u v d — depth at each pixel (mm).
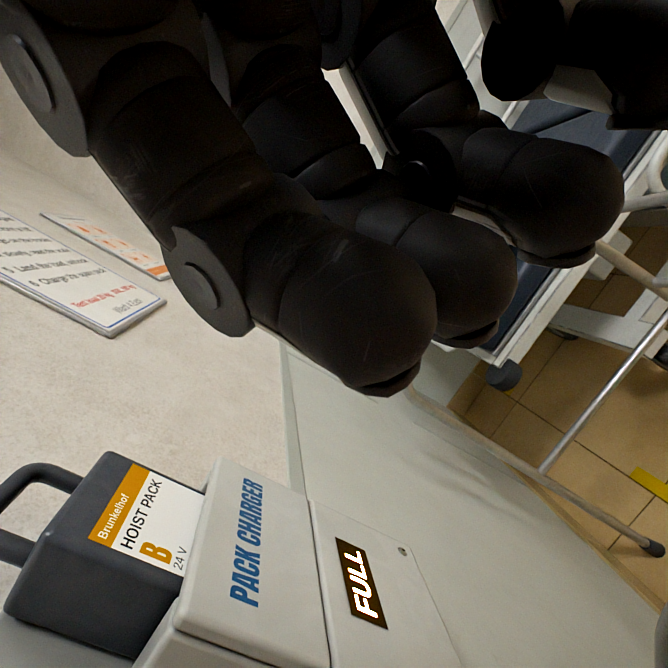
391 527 529
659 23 59
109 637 201
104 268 813
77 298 605
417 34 74
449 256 61
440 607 430
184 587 185
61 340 488
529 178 66
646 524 1013
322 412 793
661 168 860
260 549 230
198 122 54
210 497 247
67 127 57
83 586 192
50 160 1454
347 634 209
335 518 303
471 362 1796
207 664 179
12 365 394
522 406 1569
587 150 65
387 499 599
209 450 453
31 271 599
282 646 183
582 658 500
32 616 194
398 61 75
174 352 649
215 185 54
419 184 81
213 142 54
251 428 560
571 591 678
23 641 193
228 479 272
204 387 594
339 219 70
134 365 534
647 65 60
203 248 54
